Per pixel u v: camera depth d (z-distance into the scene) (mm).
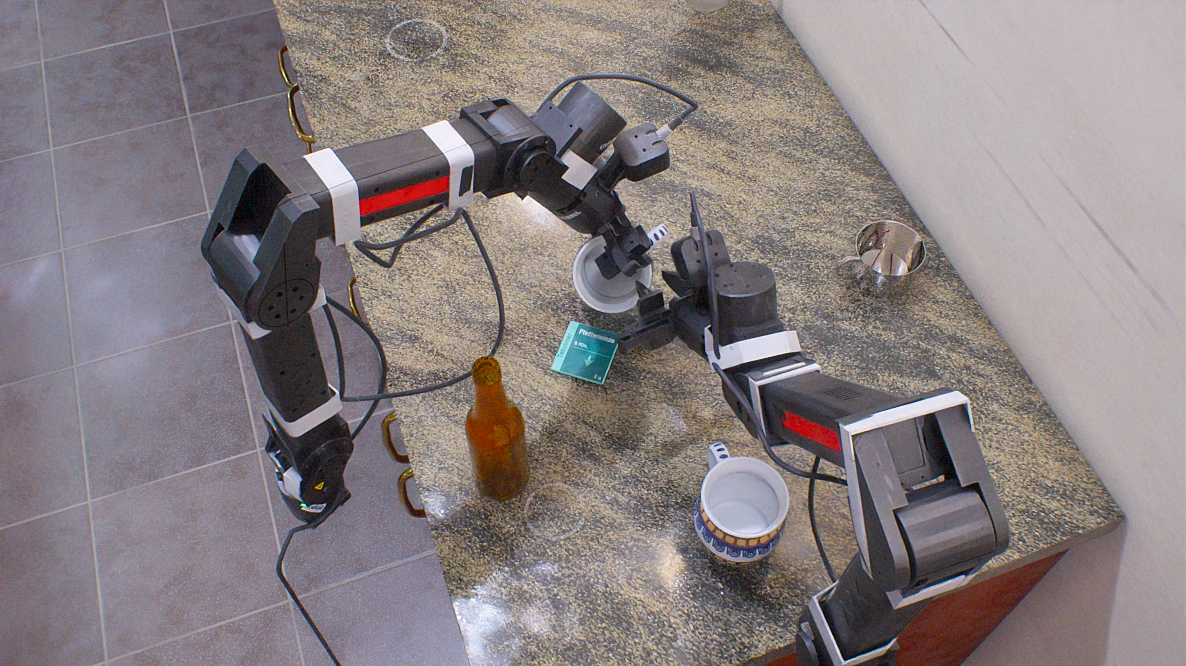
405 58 1529
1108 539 1179
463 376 1015
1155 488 1079
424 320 1275
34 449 2166
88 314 2352
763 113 1468
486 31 1561
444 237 1346
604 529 1126
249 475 2134
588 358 1241
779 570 1101
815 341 1259
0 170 2590
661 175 1405
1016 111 1120
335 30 1562
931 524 702
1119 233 1023
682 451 1178
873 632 837
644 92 1491
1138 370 1053
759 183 1397
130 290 2389
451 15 1581
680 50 1539
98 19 2896
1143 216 986
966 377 1231
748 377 927
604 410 1207
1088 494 1149
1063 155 1069
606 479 1159
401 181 860
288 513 2088
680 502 1143
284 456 1100
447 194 911
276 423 1030
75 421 2202
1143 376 1049
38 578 2014
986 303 1277
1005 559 1108
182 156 2616
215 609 1981
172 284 2398
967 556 707
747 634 1064
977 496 713
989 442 1184
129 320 2344
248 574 2019
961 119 1219
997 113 1152
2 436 2183
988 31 1126
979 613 1364
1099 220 1045
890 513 702
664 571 1100
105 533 2065
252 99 2726
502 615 1074
